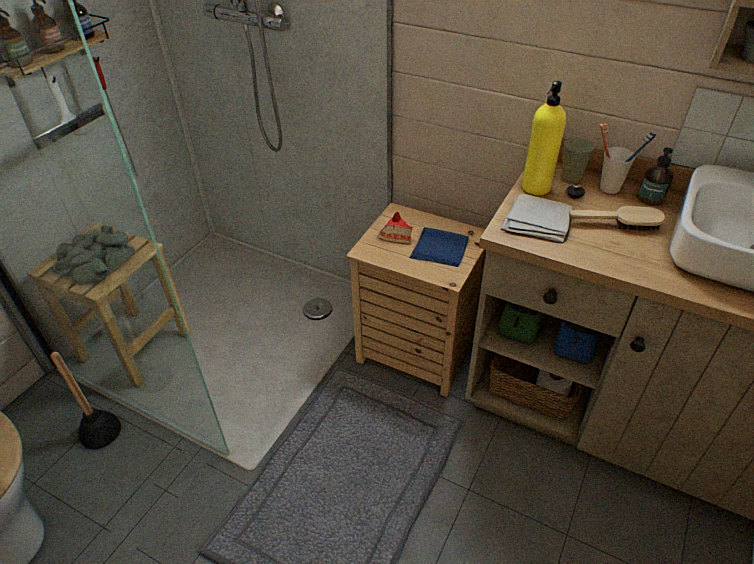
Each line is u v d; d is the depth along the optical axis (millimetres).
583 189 1556
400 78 1770
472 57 1623
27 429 1960
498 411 1880
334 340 2230
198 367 1575
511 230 1436
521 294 1502
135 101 2101
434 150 1872
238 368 2136
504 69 1602
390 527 1694
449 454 1873
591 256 1376
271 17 1754
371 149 1980
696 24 1328
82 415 1998
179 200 2460
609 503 1747
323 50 1828
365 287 1871
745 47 1236
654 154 1552
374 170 2031
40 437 1937
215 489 1795
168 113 2257
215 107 2209
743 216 1420
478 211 1938
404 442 1901
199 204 2580
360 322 1993
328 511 1734
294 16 1802
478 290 1975
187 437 1925
